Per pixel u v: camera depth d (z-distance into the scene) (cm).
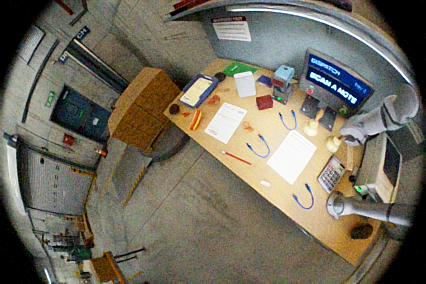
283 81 38.0
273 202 42.3
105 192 239.9
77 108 190.4
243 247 107.1
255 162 50.7
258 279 81.1
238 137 57.4
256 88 62.5
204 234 128.7
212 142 61.7
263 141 52.2
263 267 87.3
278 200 41.8
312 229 31.0
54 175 164.3
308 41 28.3
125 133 142.8
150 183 185.5
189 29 69.7
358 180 24.7
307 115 46.2
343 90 23.8
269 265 85.9
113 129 129.9
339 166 32.8
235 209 127.6
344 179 31.0
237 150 55.5
